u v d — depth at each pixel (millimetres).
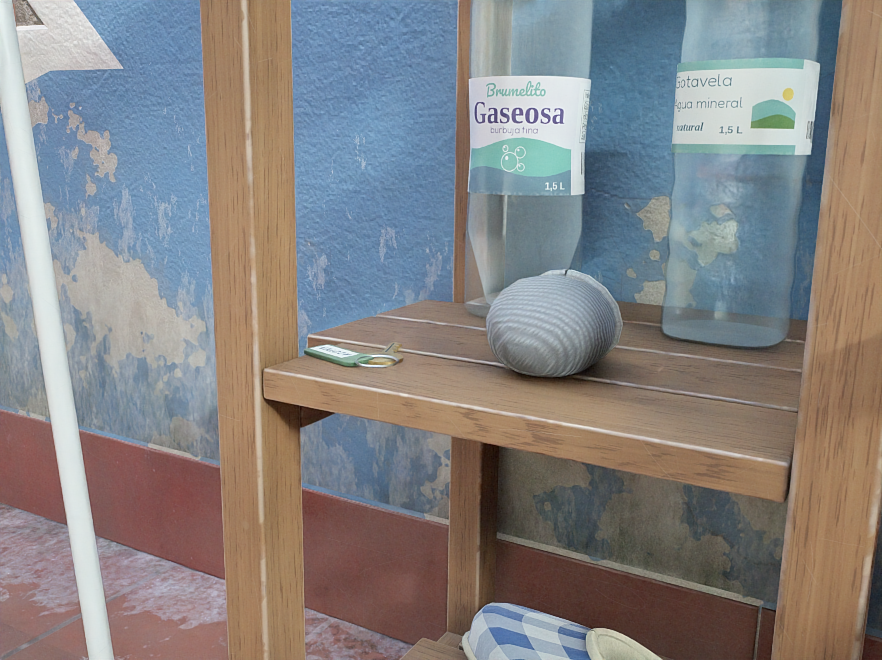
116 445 1107
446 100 788
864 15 316
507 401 443
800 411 353
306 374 489
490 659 720
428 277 832
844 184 330
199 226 969
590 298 472
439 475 868
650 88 695
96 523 1157
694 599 752
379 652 910
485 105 612
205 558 1060
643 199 714
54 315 550
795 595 368
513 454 820
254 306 492
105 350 1089
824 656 366
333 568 958
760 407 439
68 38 1011
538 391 462
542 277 489
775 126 523
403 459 886
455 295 769
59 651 904
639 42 693
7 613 974
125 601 1003
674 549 757
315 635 941
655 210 711
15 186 534
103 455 1123
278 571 540
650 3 683
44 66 1047
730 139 534
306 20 848
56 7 1015
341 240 875
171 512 1077
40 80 1057
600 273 744
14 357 1187
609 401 445
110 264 1055
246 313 495
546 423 415
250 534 527
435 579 889
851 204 330
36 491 1213
